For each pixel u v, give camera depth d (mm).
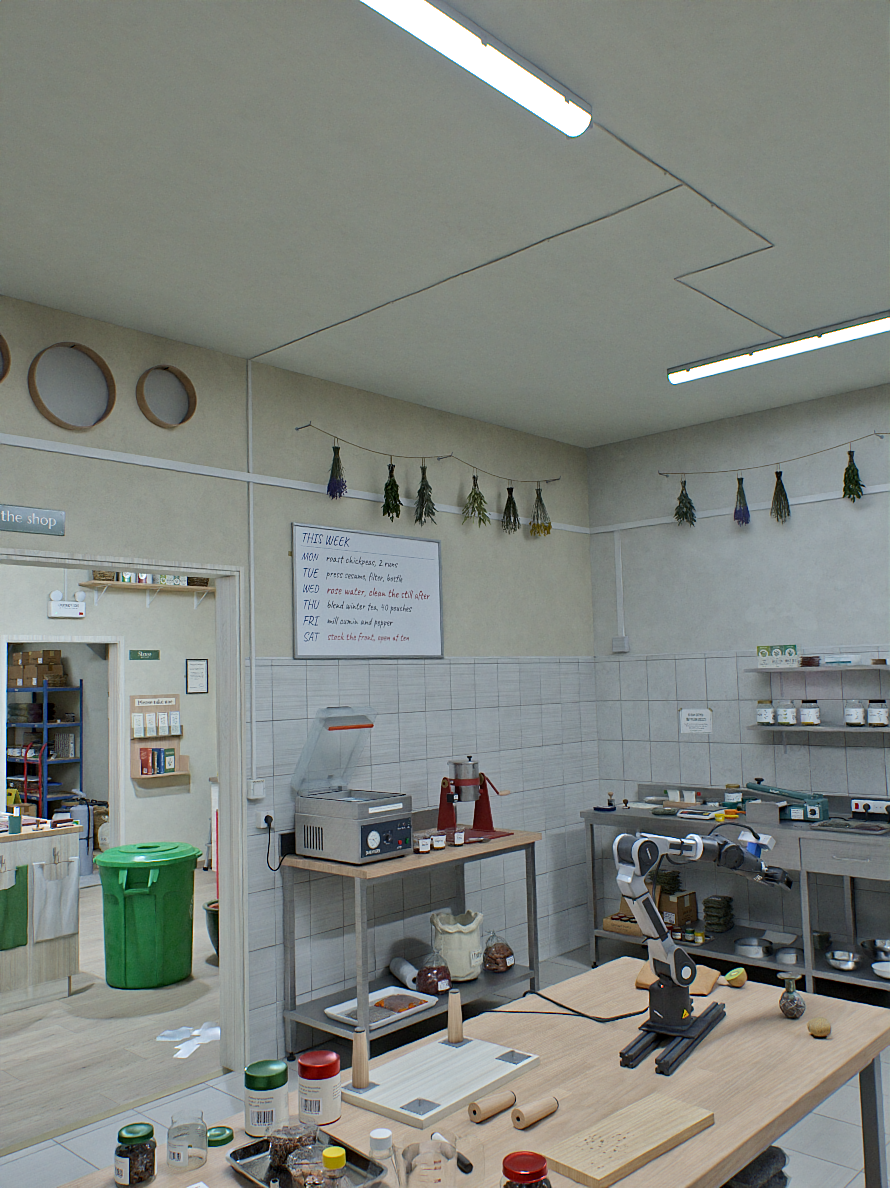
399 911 5057
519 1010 2460
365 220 3251
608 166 2949
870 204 3237
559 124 2591
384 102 2591
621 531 6390
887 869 4591
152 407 4220
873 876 4633
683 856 5999
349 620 4942
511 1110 1893
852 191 3145
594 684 6474
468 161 2898
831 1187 3223
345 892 4804
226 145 2777
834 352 4743
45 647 11902
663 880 5848
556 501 6314
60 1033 4865
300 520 4768
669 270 3723
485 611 5724
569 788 6192
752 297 4015
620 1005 2477
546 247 3494
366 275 3692
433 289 3842
